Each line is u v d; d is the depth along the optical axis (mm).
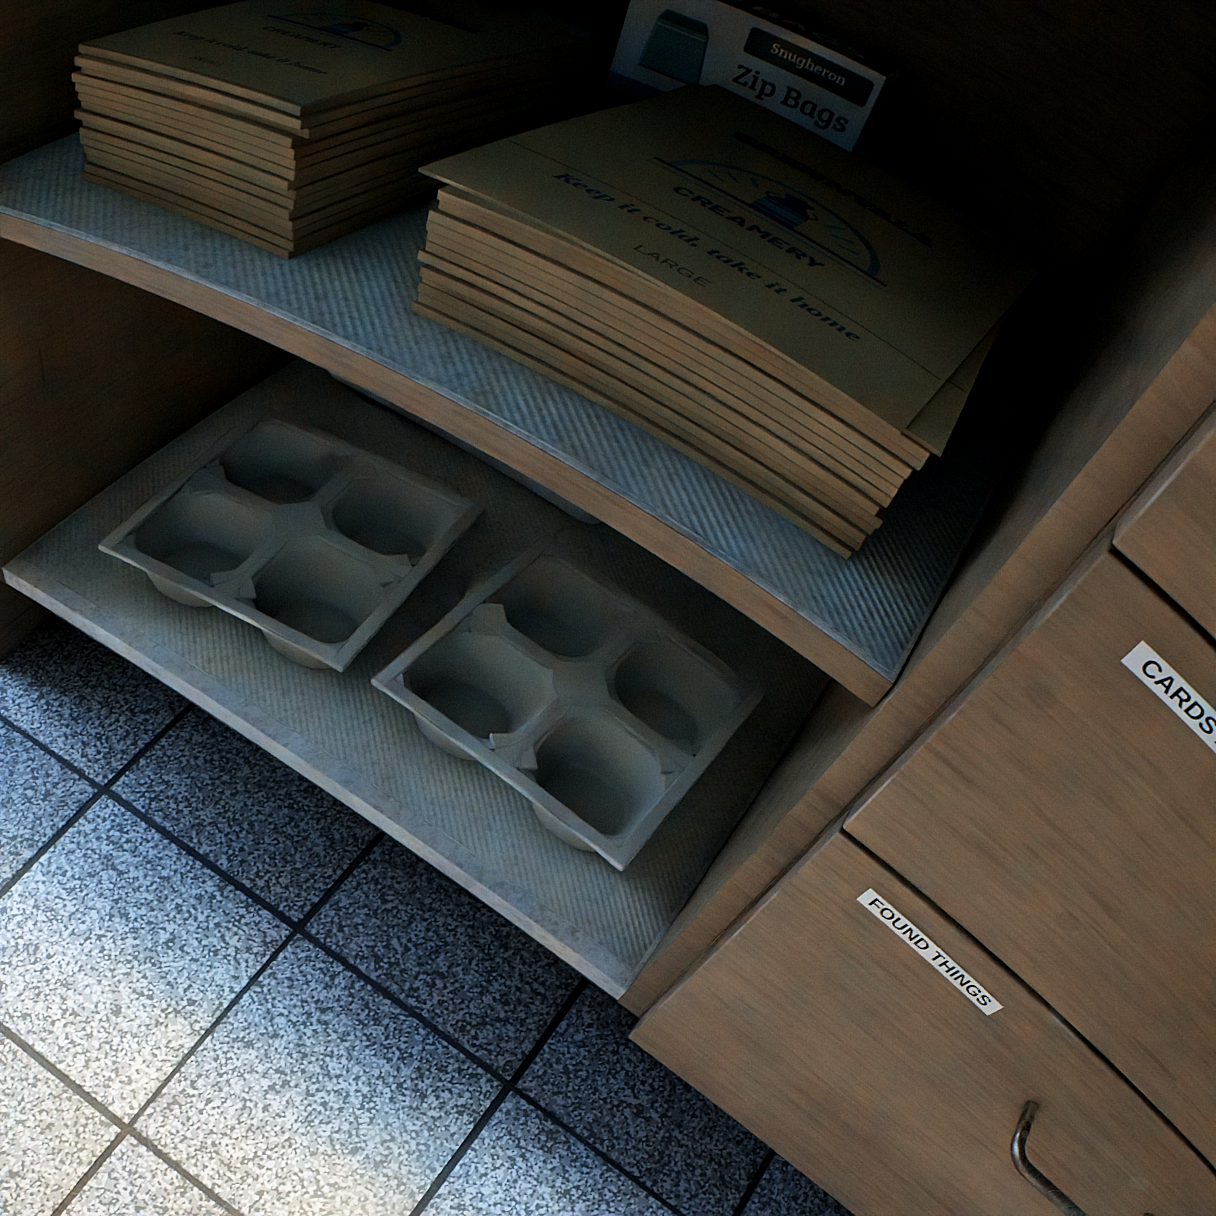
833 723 523
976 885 387
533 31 406
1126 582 244
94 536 747
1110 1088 413
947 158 548
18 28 364
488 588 710
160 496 707
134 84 363
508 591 731
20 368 591
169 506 716
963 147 530
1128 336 278
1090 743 299
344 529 756
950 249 397
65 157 444
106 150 410
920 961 446
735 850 601
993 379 476
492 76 389
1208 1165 398
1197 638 239
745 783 742
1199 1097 374
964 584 352
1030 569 282
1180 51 332
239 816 818
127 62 352
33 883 783
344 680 727
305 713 715
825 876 447
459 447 819
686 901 705
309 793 831
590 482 389
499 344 404
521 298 376
